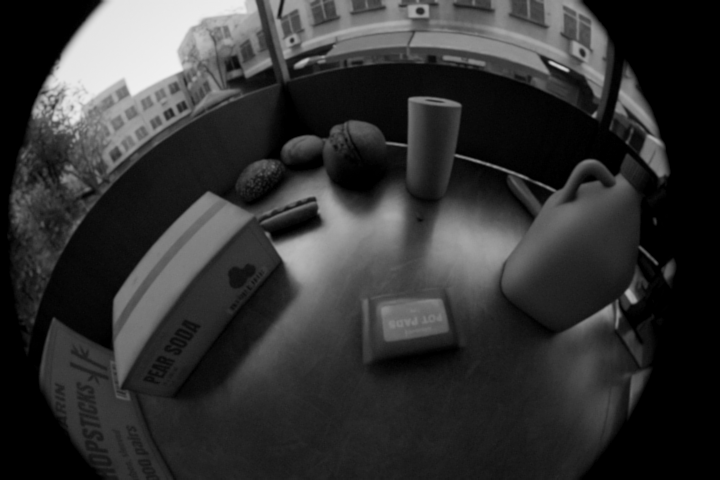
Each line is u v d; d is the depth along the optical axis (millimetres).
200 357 238
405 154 588
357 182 470
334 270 334
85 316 165
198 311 222
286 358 242
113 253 277
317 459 137
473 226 341
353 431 163
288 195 525
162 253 265
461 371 185
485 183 430
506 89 282
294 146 574
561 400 80
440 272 293
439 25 3311
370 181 481
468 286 264
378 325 226
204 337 239
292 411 188
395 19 3843
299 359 239
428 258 315
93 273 210
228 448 138
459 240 326
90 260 200
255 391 208
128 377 105
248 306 309
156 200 389
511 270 220
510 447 80
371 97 548
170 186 421
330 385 210
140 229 358
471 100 378
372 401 187
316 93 626
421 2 2737
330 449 147
